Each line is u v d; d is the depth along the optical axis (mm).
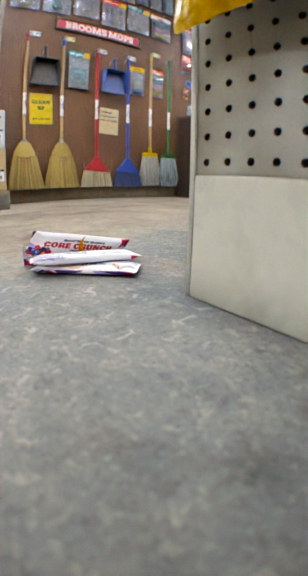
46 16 1880
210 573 74
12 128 2079
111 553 82
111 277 394
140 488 111
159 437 140
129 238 674
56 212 1352
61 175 2349
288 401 163
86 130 2468
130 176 2804
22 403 159
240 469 119
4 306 294
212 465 123
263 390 175
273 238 235
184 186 3171
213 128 261
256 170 238
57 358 207
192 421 151
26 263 442
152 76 2689
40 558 76
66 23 1995
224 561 78
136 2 2288
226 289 286
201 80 257
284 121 206
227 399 168
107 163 2693
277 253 235
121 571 75
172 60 2768
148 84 2693
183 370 198
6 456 121
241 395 171
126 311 290
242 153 244
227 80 236
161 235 720
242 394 172
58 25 1964
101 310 291
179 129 3041
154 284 369
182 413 158
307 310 222
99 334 245
